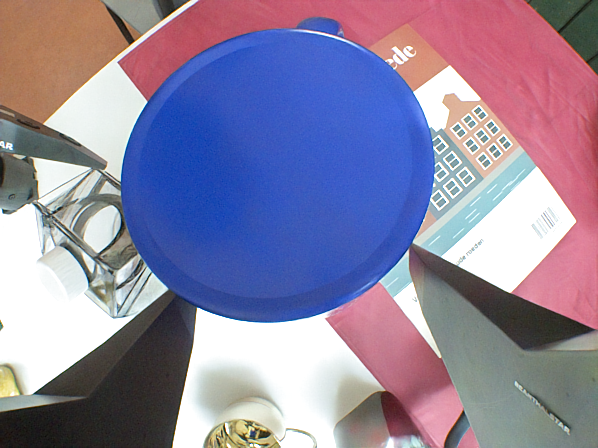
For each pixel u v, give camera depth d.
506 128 0.347
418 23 0.367
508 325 0.062
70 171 0.364
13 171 0.320
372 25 0.368
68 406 0.057
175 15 0.383
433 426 0.314
